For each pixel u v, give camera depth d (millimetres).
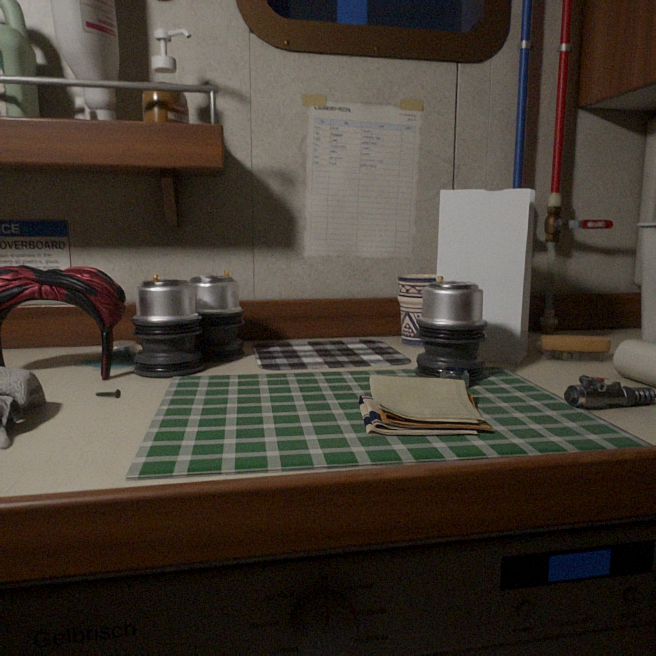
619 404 627
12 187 902
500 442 511
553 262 1062
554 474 420
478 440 517
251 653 464
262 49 941
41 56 881
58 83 748
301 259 1008
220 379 729
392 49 975
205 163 797
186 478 443
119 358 855
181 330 745
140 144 777
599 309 1123
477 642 505
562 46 1003
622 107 1058
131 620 440
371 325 1038
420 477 400
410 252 1044
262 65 945
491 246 840
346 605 458
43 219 916
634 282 1137
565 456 426
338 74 971
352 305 1025
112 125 767
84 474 450
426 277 995
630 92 947
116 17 892
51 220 919
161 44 819
